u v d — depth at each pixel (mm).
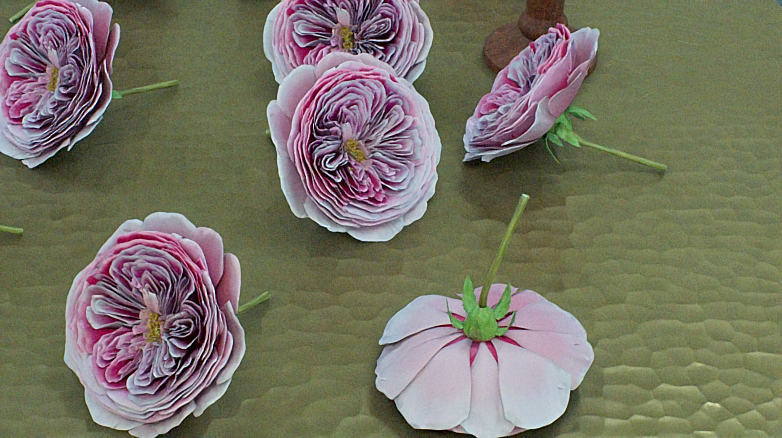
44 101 969
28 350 843
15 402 813
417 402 801
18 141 970
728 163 999
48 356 840
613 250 927
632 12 1143
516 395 792
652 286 902
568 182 978
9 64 986
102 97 967
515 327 822
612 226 945
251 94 1043
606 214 954
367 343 857
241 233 928
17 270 895
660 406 826
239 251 915
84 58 947
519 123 938
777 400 832
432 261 913
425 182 939
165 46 1086
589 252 924
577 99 1051
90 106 947
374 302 883
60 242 916
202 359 773
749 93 1064
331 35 1033
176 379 786
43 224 928
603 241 933
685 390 836
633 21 1133
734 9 1151
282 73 1027
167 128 1009
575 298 892
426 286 896
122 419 803
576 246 928
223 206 948
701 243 935
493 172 984
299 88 923
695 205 964
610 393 832
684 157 1003
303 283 894
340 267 906
